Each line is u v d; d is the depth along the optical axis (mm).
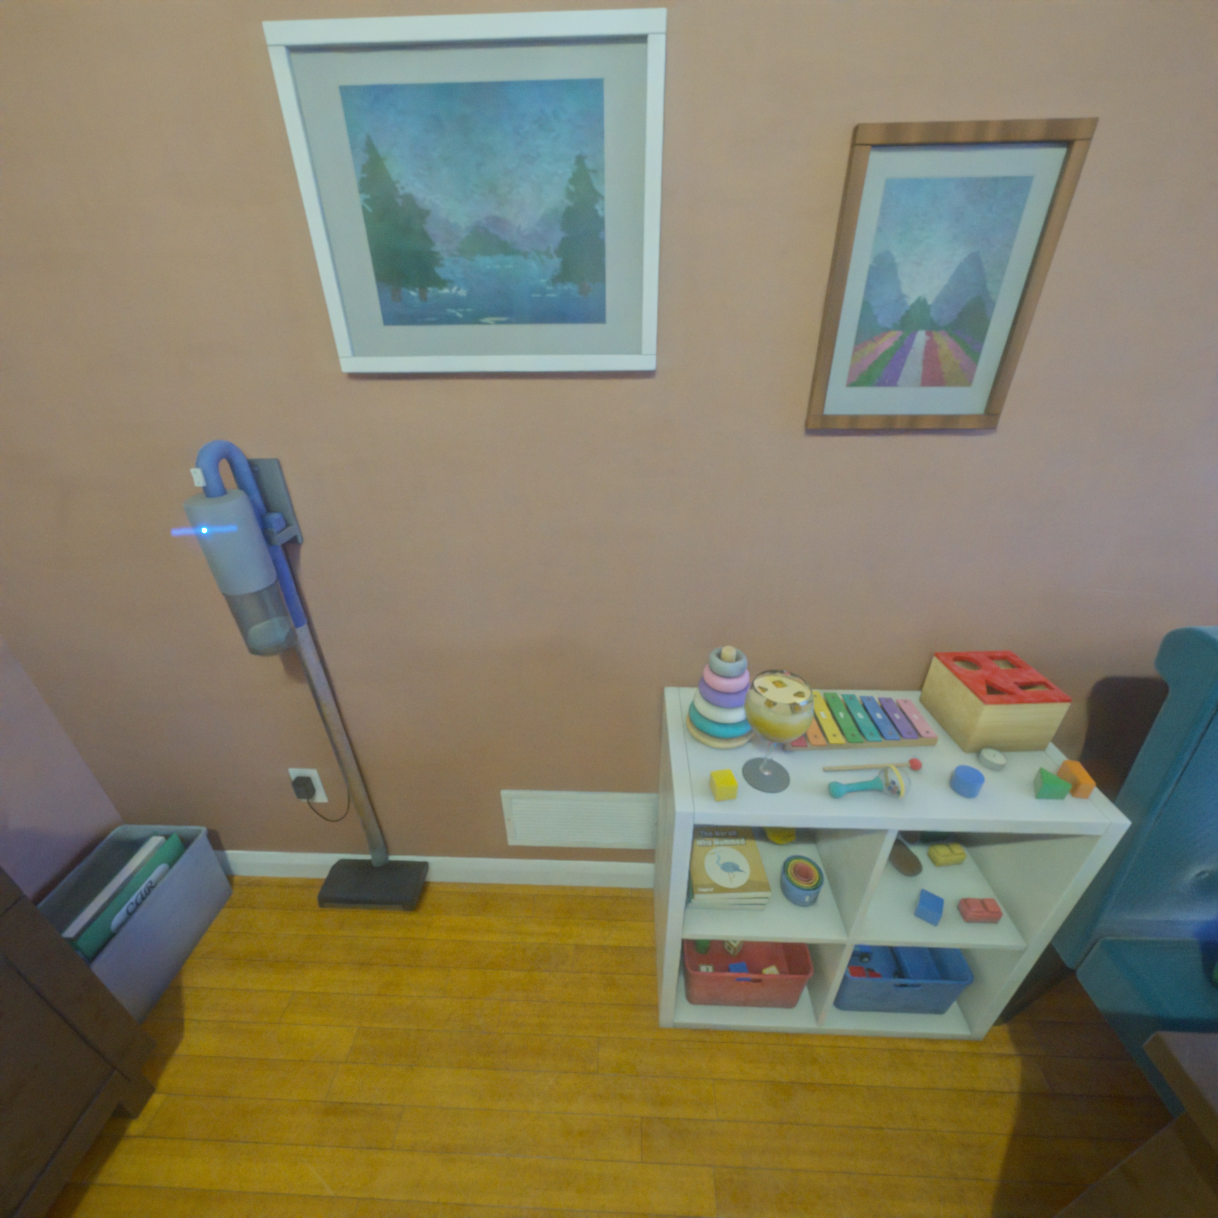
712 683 919
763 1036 1144
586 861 1420
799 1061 1105
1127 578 971
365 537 991
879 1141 997
